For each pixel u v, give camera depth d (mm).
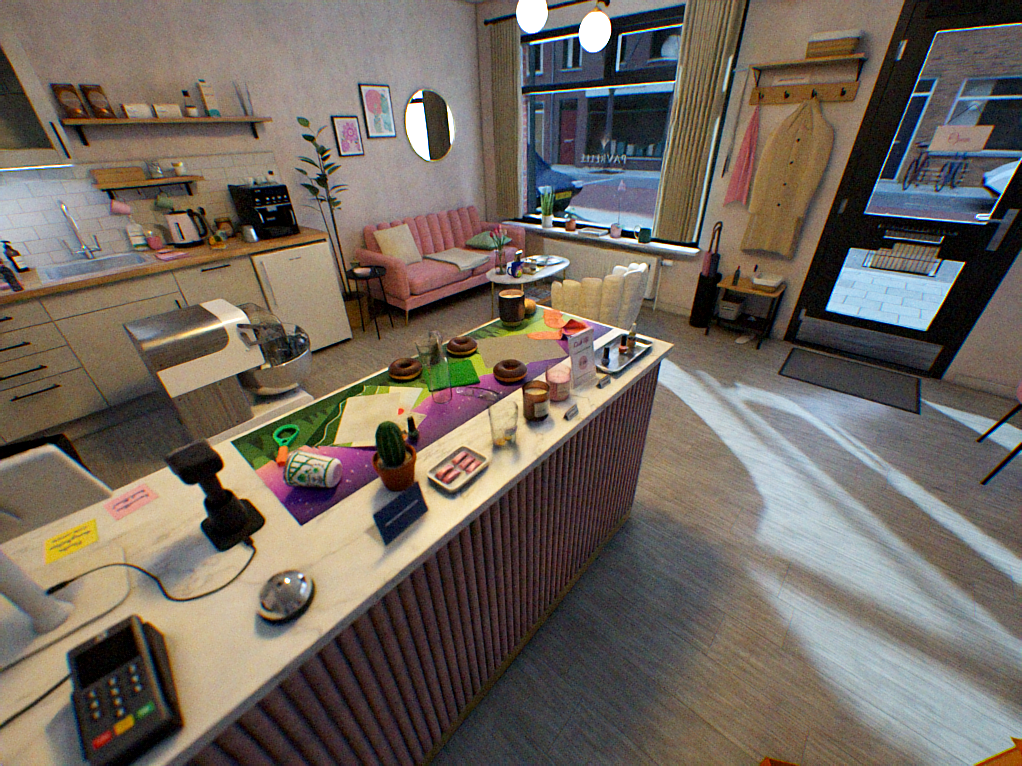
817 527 1837
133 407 2661
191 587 694
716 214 3361
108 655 544
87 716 498
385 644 800
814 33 2563
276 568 722
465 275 4038
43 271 2371
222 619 647
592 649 1431
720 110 2919
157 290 2500
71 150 2207
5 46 1937
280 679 591
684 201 3275
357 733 830
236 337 2198
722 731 1226
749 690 1314
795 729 1225
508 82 3855
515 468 922
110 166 2552
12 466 534
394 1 3444
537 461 958
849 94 2561
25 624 636
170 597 676
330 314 3343
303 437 1030
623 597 1587
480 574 990
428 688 1012
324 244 3115
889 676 1335
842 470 2133
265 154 3138
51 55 2241
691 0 2740
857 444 2301
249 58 2878
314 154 3399
